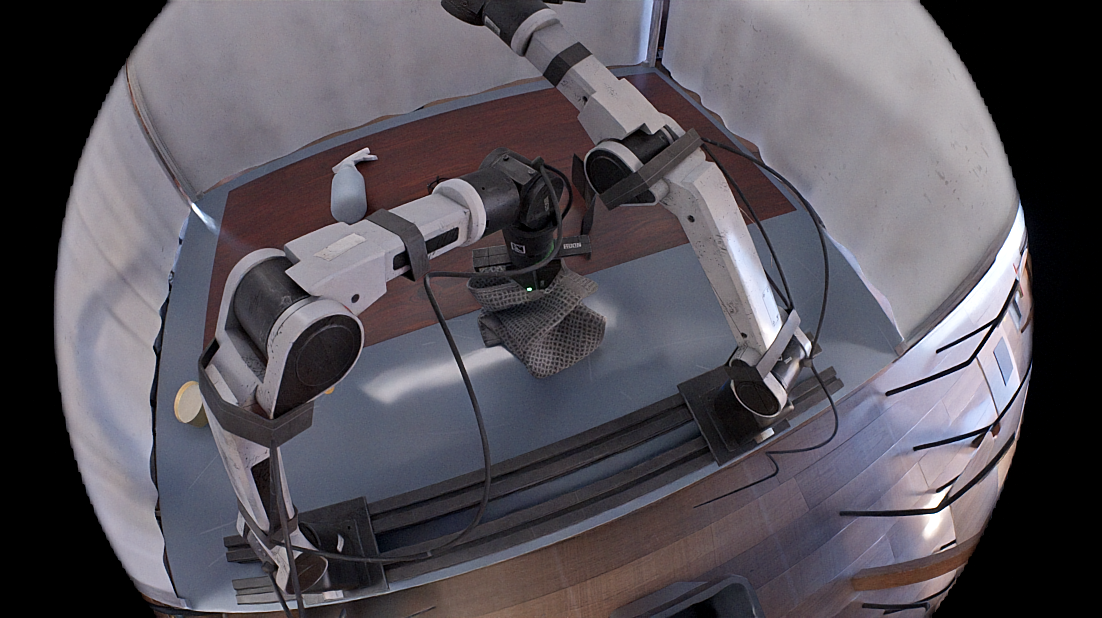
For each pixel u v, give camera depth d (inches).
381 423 23.56
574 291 24.08
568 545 43.95
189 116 29.87
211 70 27.13
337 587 15.12
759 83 32.05
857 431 48.52
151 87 23.79
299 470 21.93
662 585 40.93
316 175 36.10
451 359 25.69
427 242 11.89
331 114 38.14
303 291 9.16
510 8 13.24
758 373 15.73
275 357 8.27
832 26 21.11
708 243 14.46
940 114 16.35
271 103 33.41
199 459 21.86
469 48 37.55
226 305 9.27
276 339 8.27
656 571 41.85
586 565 42.65
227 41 25.64
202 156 34.19
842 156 26.96
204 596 16.76
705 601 35.18
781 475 46.58
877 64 19.78
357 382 24.96
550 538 20.12
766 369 15.81
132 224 24.98
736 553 42.11
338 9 29.34
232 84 29.58
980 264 15.91
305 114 36.67
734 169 34.65
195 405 22.51
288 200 34.47
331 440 22.97
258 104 32.62
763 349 15.90
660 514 45.33
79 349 15.36
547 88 42.20
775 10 25.80
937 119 16.85
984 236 15.46
